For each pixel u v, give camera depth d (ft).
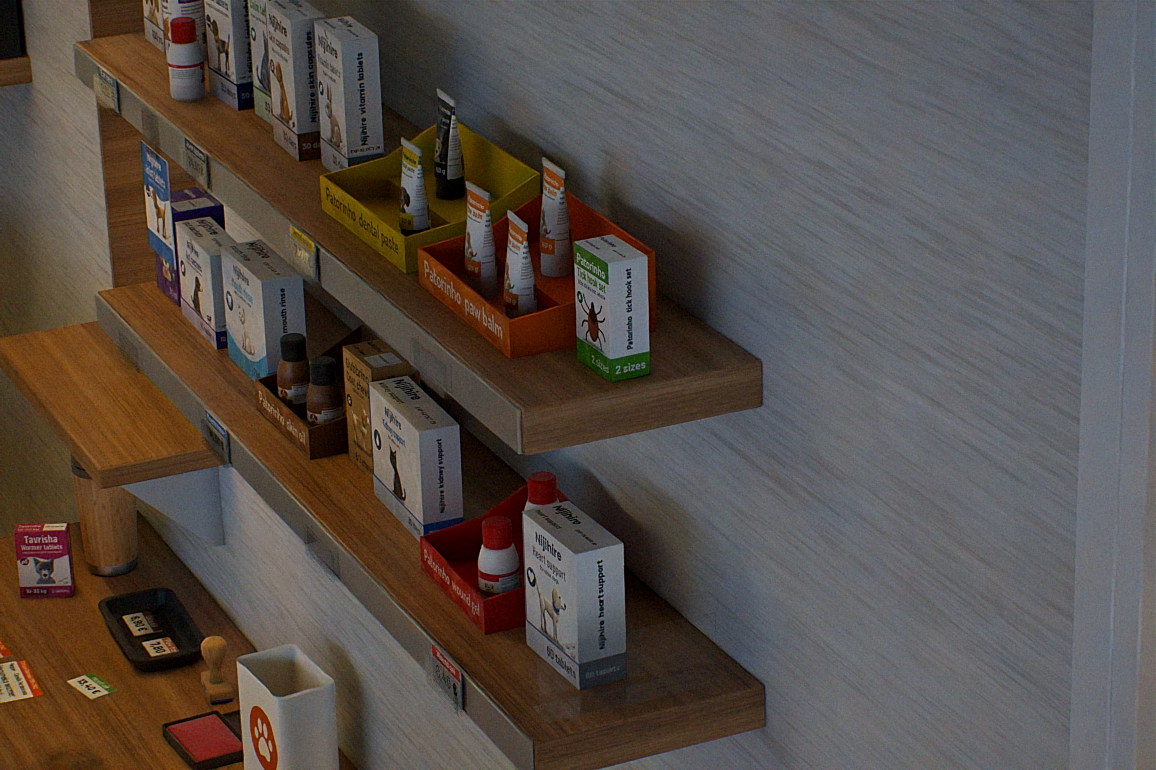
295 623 12.597
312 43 9.892
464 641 8.973
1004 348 7.188
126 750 12.352
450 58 9.972
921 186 7.400
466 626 9.062
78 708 12.690
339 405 10.275
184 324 11.388
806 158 7.900
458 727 11.047
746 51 8.094
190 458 12.903
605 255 8.143
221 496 13.233
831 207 7.827
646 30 8.617
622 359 8.200
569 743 8.459
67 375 13.695
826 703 8.356
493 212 9.077
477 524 9.442
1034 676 7.333
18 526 13.587
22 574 13.604
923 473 7.643
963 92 7.149
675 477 8.979
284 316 10.658
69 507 15.746
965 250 7.268
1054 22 6.753
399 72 10.408
